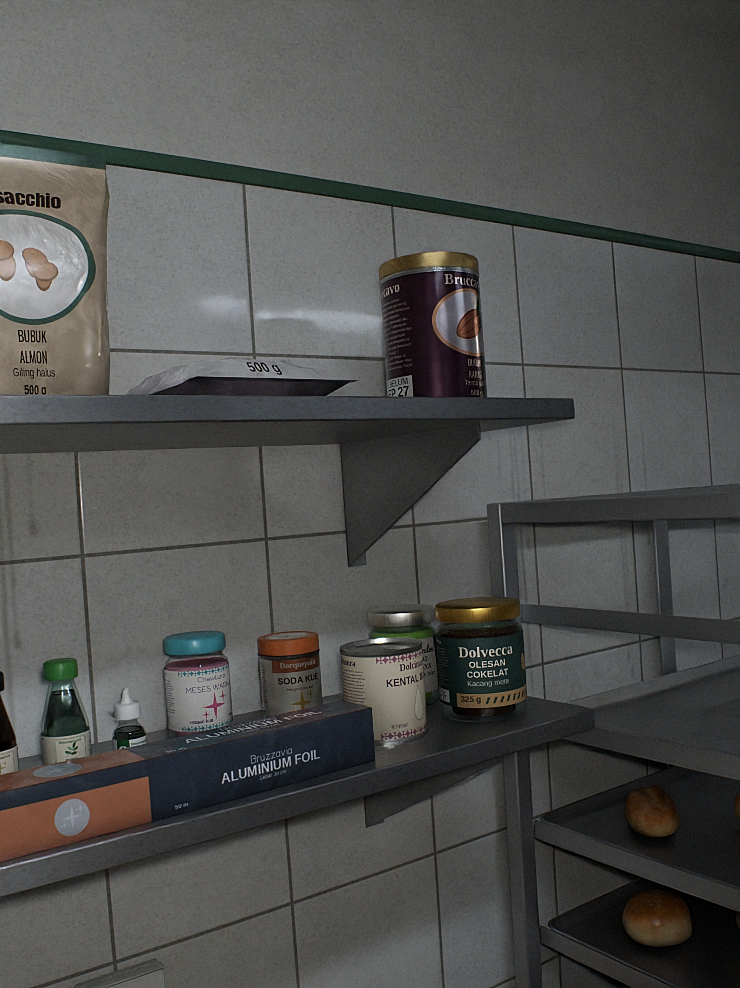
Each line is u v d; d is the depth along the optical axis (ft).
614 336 4.321
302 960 3.228
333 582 3.373
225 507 3.138
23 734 2.723
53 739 2.308
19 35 2.796
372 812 3.348
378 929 3.419
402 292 2.885
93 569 2.869
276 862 3.188
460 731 2.699
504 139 3.969
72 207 2.393
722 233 4.869
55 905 2.749
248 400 2.216
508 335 3.928
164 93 3.069
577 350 4.170
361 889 3.383
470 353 2.888
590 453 4.189
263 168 3.278
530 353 3.998
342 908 3.333
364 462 3.272
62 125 2.866
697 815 3.718
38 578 2.771
